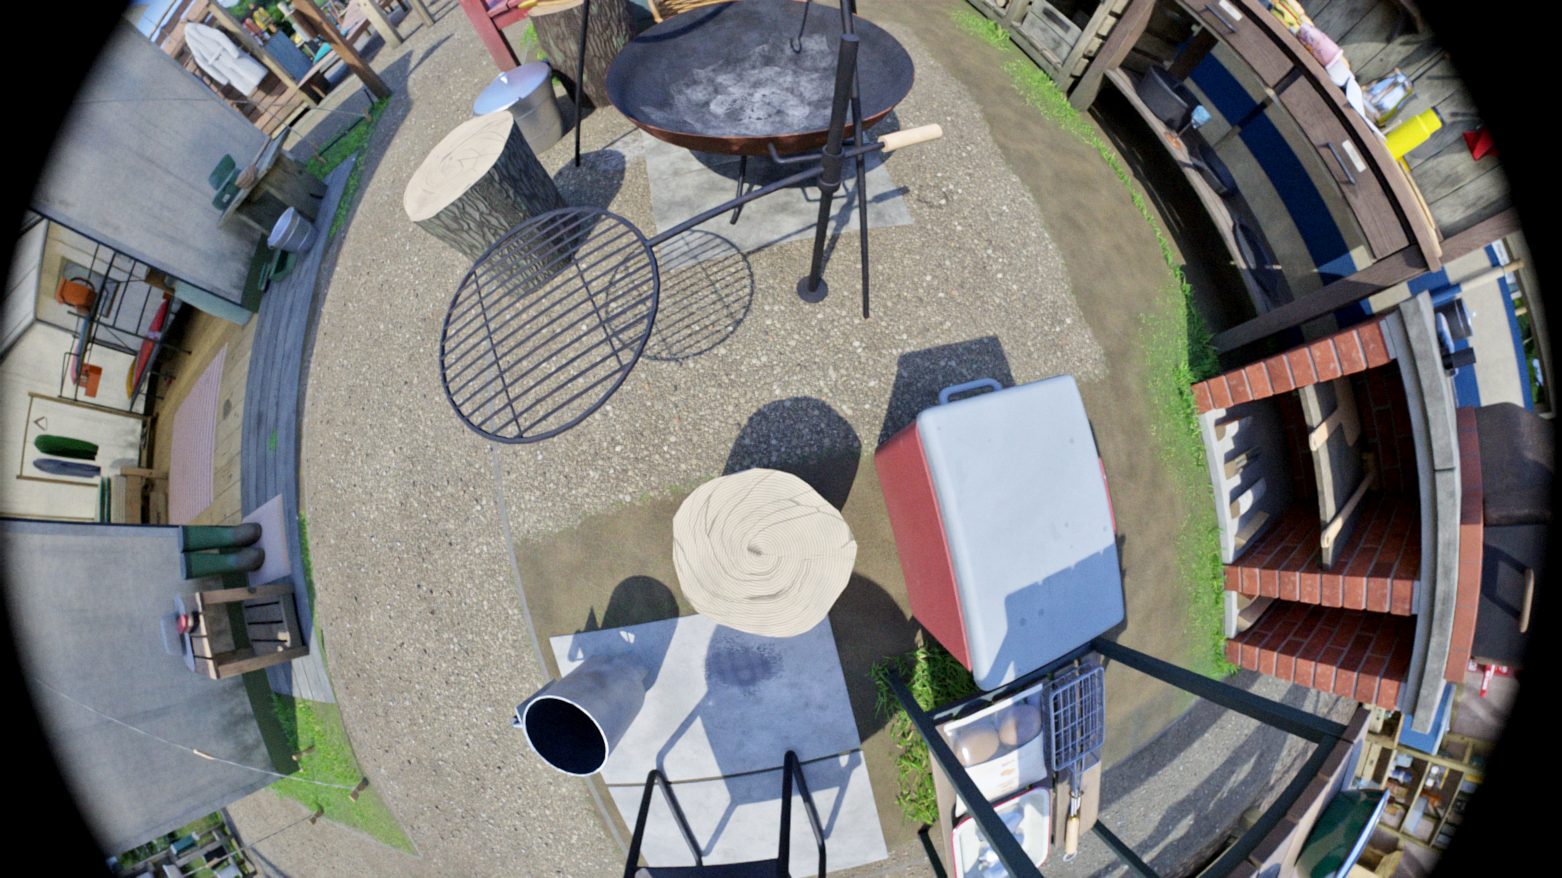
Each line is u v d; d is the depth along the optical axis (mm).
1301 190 508
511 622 824
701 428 880
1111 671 779
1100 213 965
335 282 988
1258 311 662
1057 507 498
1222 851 572
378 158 1091
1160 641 782
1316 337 661
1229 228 690
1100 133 1031
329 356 941
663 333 911
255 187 686
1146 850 648
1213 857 574
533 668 809
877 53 691
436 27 1336
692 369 898
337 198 1067
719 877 442
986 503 501
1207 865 569
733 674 805
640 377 898
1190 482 843
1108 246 946
